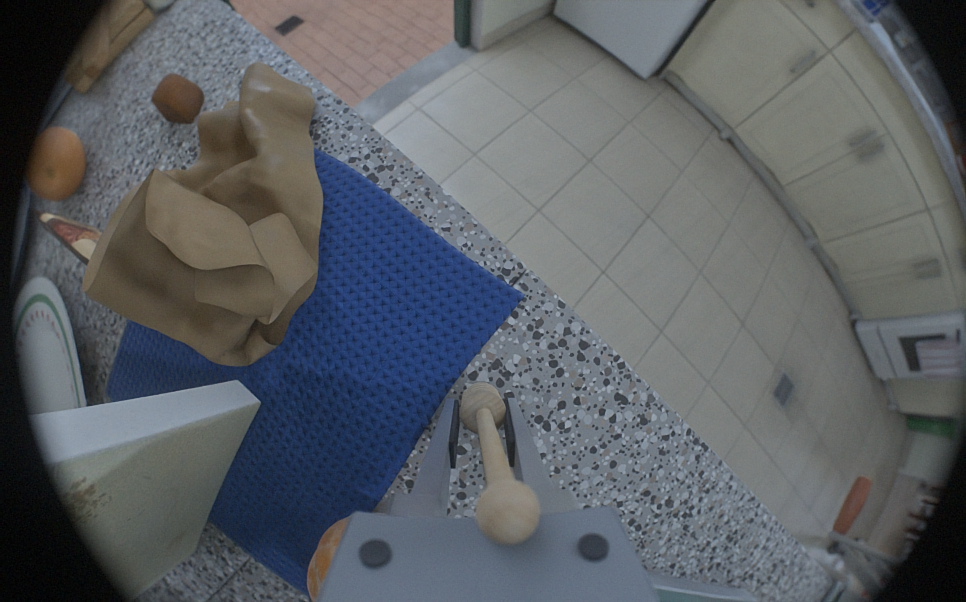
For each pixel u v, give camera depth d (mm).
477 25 1084
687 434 161
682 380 1076
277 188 131
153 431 66
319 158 161
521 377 156
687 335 1105
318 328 148
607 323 1077
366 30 1184
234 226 94
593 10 1089
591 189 1153
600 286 1095
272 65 170
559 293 1076
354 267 155
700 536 151
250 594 114
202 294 89
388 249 158
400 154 168
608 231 1133
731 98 1073
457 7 1015
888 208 743
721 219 1210
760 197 1270
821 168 935
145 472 63
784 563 151
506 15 1117
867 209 839
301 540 127
